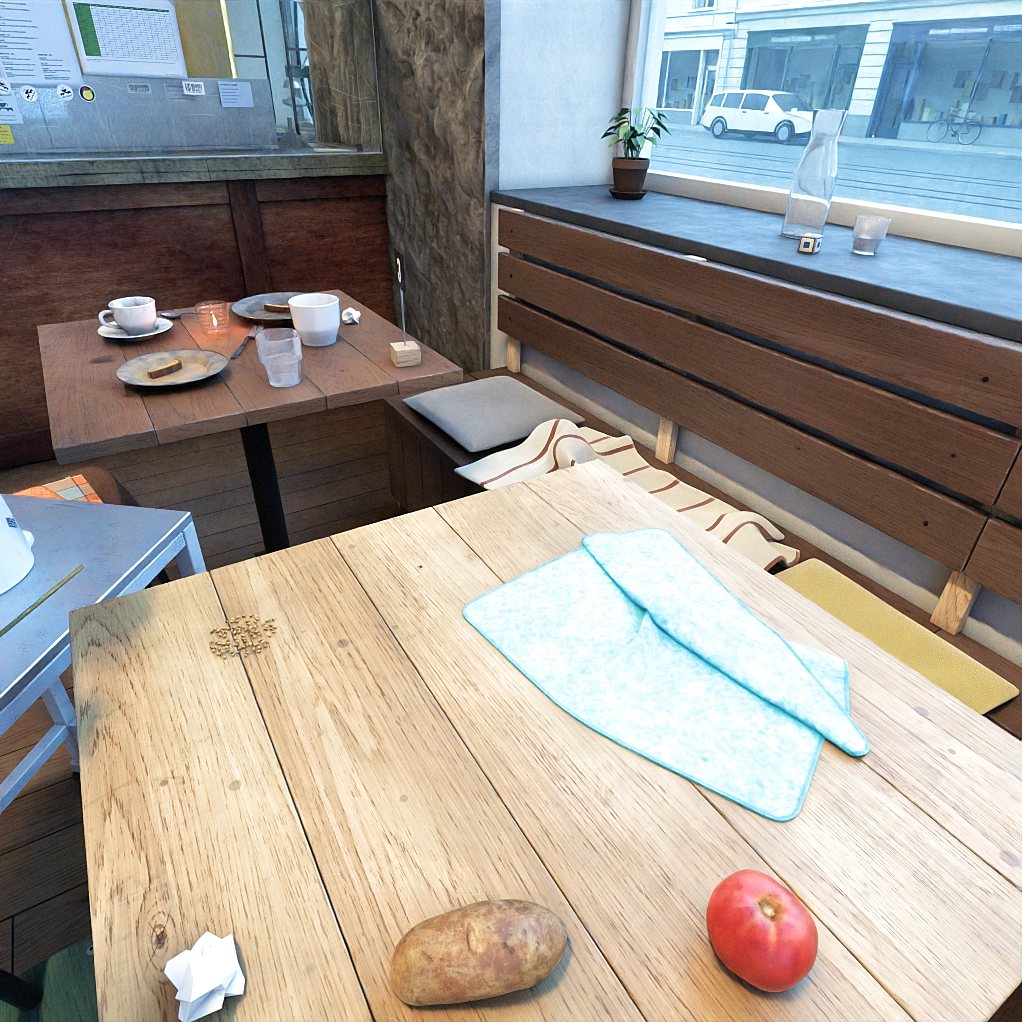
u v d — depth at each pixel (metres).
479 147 2.071
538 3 1.927
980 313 1.032
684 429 1.652
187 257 2.463
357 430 2.797
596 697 0.614
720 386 1.440
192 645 0.662
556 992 0.414
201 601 0.718
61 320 2.346
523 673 0.638
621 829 0.507
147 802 0.517
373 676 0.633
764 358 1.324
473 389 1.927
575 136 2.179
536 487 0.941
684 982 0.421
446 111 2.169
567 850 0.492
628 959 0.431
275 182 2.490
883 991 0.419
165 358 1.296
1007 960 0.436
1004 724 1.007
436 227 2.441
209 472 2.466
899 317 1.086
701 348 1.457
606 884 0.472
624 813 0.518
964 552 1.093
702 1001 0.412
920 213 1.534
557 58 2.030
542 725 0.588
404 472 2.081
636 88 2.156
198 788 0.528
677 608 0.685
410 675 0.635
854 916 0.457
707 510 1.484
